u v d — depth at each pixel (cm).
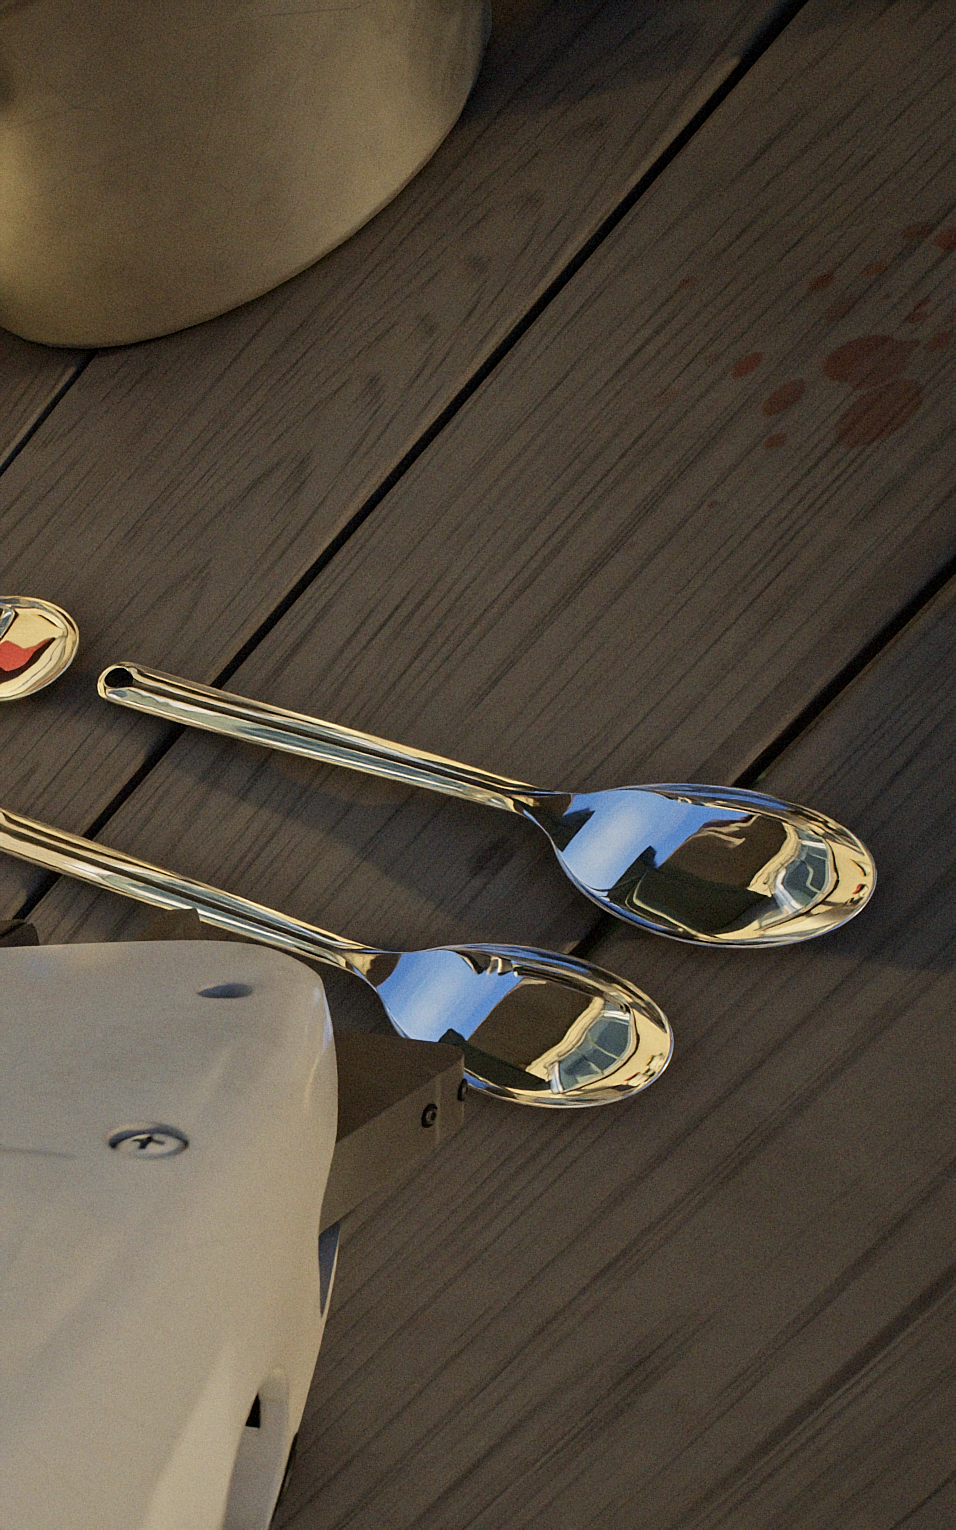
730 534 24.0
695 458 24.7
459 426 27.7
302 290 31.0
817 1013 21.1
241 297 31.2
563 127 28.2
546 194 28.0
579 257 27.6
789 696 22.6
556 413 26.5
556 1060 22.9
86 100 25.4
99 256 29.9
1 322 35.2
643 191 27.6
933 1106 19.9
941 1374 18.9
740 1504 19.8
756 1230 20.7
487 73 29.7
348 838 26.5
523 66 29.2
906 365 23.1
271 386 30.7
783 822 21.7
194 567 30.5
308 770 27.4
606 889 23.0
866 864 20.5
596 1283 21.7
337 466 29.0
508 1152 23.1
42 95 25.4
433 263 29.1
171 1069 7.6
